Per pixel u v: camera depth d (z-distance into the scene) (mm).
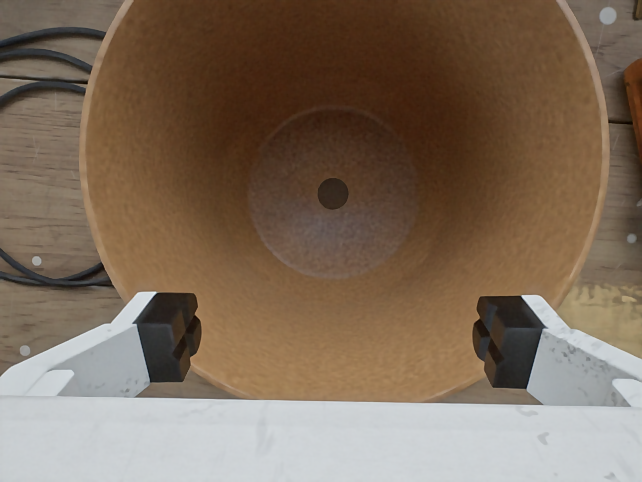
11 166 312
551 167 171
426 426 55
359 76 270
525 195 190
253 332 204
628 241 308
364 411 58
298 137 300
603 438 53
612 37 298
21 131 310
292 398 157
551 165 171
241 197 297
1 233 315
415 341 197
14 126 309
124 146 169
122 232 163
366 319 246
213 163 262
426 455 51
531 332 91
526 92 177
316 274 306
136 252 168
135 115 173
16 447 53
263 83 256
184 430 55
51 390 73
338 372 184
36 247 315
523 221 188
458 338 178
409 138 292
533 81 170
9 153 311
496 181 216
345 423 56
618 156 304
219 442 53
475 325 110
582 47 140
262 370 172
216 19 182
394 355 192
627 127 302
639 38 298
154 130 190
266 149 301
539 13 149
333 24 218
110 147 160
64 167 311
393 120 291
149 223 186
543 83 165
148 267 172
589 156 149
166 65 178
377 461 50
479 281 202
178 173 219
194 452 52
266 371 173
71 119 308
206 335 174
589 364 82
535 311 97
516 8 156
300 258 306
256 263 286
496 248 203
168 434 54
